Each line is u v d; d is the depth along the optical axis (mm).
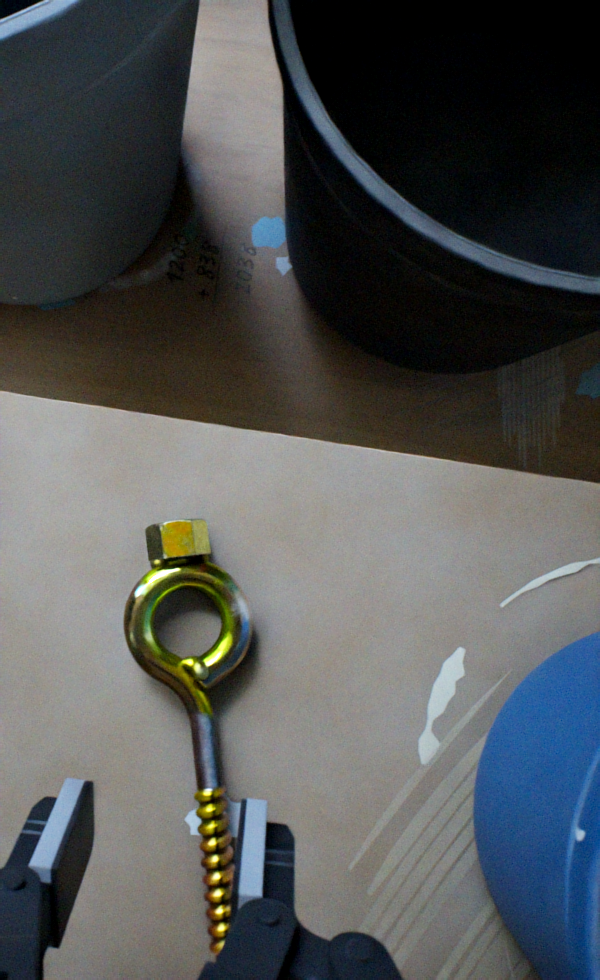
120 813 304
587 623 303
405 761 300
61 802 221
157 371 583
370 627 307
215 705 307
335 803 300
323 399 573
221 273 589
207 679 295
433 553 310
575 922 178
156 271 592
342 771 301
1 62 314
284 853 209
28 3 589
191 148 603
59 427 325
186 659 296
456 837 296
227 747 305
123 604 314
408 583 309
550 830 216
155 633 301
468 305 403
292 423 572
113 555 317
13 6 591
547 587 305
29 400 327
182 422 322
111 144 412
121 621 313
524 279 337
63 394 585
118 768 306
